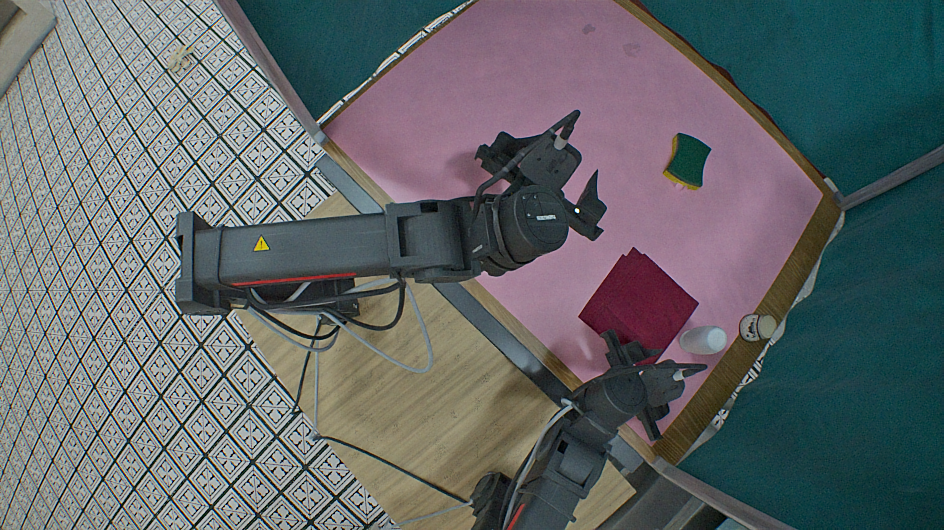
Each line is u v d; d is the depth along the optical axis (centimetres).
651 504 84.5
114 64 182.9
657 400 52.4
